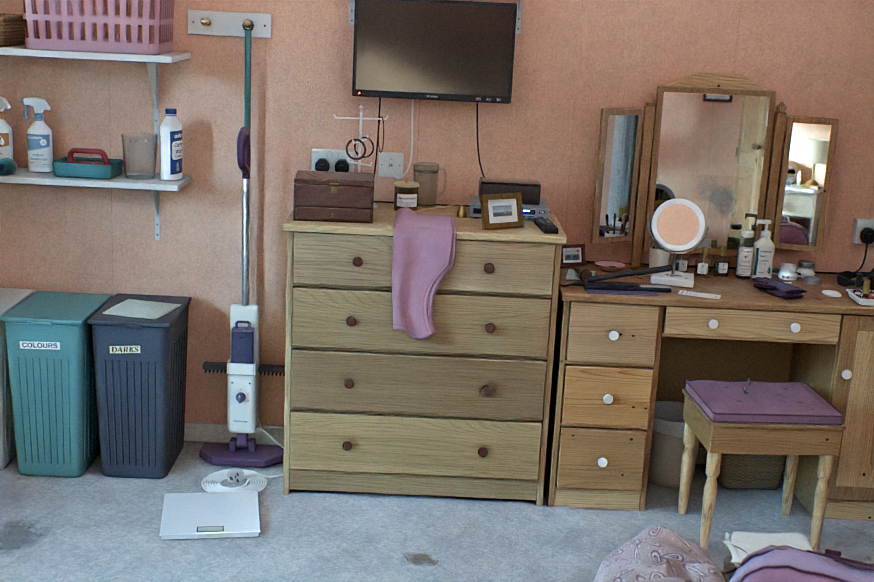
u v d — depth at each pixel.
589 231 4.112
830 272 4.133
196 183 4.073
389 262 3.660
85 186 3.854
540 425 3.791
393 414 3.802
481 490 3.870
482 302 3.691
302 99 4.002
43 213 4.099
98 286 4.163
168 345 3.830
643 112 4.011
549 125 4.022
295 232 3.638
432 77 3.872
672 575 2.479
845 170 4.058
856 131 4.025
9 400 3.953
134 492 3.836
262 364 4.186
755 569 2.277
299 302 3.692
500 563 3.477
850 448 3.806
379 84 3.877
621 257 4.134
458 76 3.871
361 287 3.699
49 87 3.993
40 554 3.394
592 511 3.865
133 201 4.088
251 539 3.550
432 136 4.032
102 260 4.140
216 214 4.099
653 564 2.500
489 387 3.733
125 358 3.824
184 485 3.909
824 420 3.538
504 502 3.900
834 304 3.700
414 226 3.610
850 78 3.982
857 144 4.036
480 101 3.892
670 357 4.197
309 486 3.868
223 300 4.175
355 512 3.770
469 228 3.685
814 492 3.882
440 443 3.807
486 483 3.864
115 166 3.920
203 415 4.281
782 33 3.946
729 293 3.775
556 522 3.770
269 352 4.222
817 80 3.983
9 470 3.958
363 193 3.661
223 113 4.014
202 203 4.090
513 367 3.743
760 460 4.071
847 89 3.991
